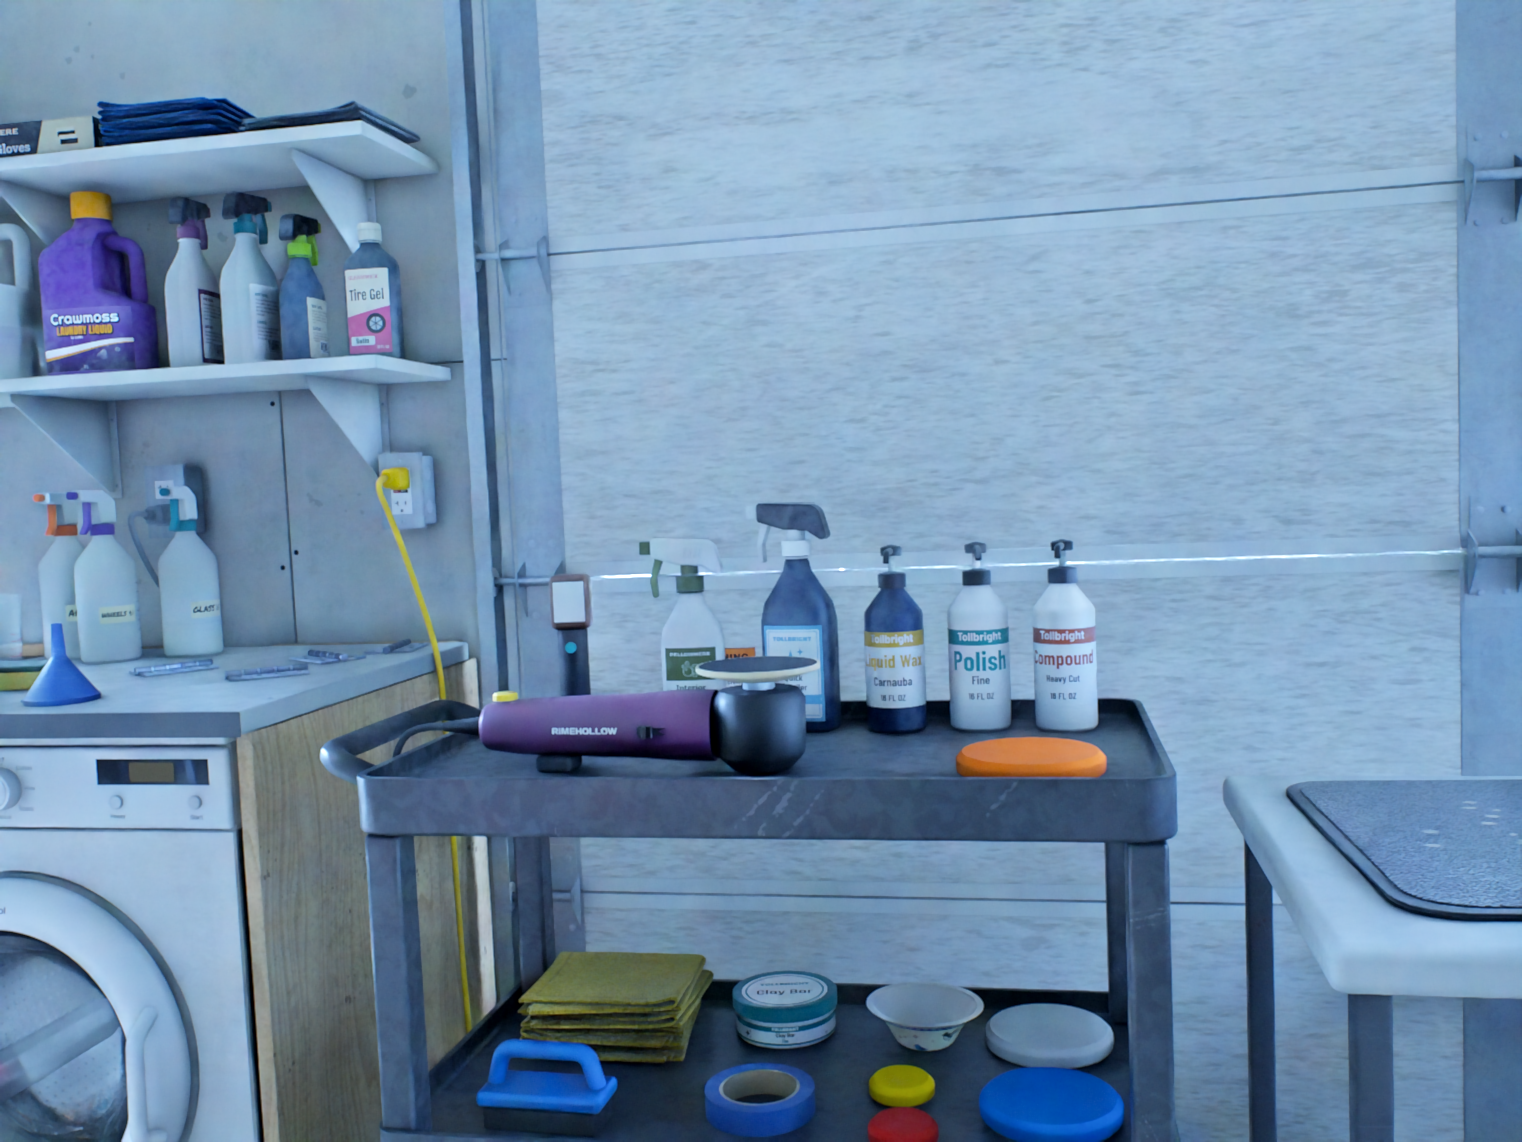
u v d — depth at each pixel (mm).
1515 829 1283
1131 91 1851
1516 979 997
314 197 2153
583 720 1363
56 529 2122
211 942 1613
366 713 1794
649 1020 1498
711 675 1312
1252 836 1382
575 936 2101
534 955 1684
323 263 2158
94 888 1639
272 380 2003
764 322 1974
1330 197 1811
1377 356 1815
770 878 2036
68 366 2061
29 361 2110
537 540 2065
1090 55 1858
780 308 1968
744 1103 1341
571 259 2023
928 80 1903
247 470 2212
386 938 1312
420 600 1991
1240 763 1890
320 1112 1652
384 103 2118
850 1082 1434
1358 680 1851
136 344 2065
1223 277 1846
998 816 1178
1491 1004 1847
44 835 1647
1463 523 1809
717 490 2007
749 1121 1322
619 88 1990
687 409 2006
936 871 1985
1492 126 1765
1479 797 1409
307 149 1930
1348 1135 1899
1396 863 1192
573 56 2000
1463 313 1789
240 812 1610
